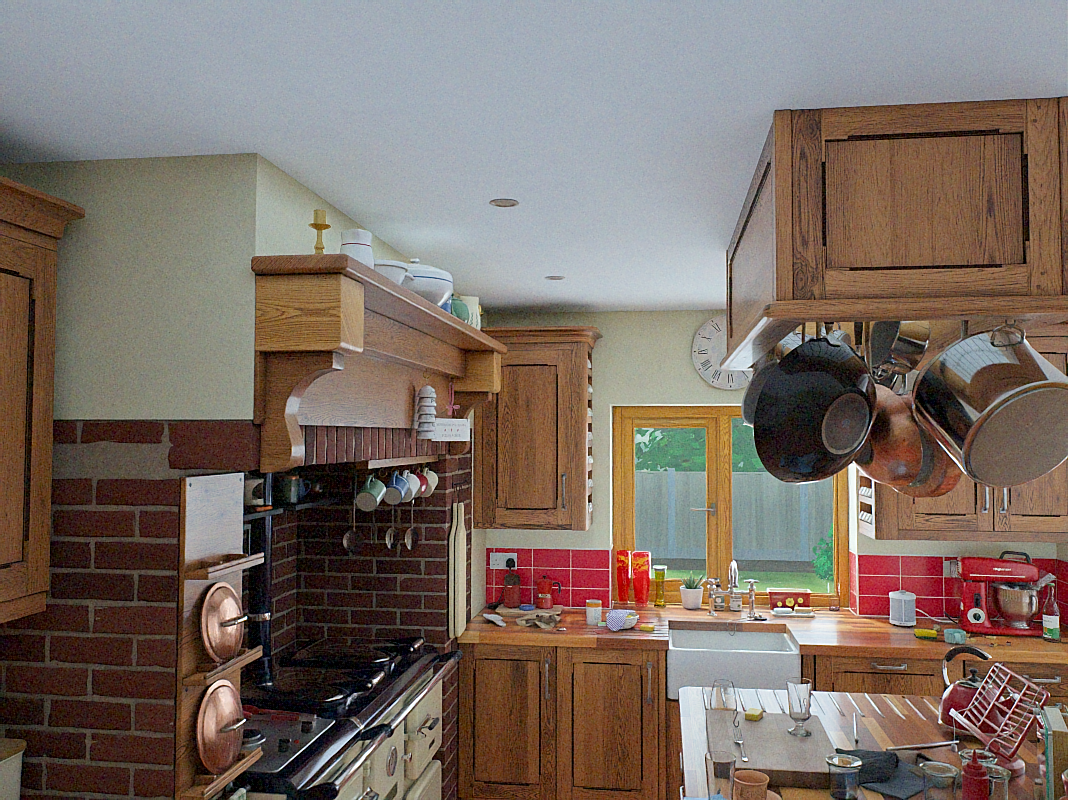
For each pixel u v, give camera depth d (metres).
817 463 1.887
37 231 1.965
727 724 2.632
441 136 1.950
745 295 2.556
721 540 4.745
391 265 2.530
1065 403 1.725
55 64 1.574
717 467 4.765
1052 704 3.717
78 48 1.509
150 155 2.086
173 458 2.061
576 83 1.655
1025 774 2.363
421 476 3.613
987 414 1.715
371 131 1.918
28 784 2.075
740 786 2.136
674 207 2.552
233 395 2.046
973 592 4.081
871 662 3.822
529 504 4.358
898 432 2.007
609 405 4.667
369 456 2.851
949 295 1.728
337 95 1.715
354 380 2.675
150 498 2.064
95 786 2.052
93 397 2.093
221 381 2.051
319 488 3.837
